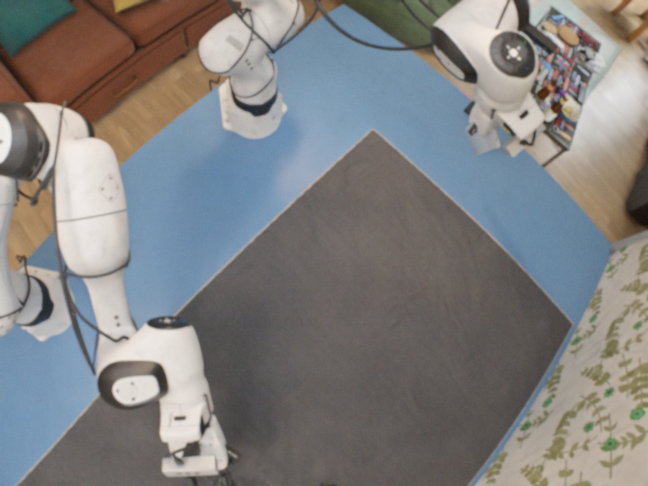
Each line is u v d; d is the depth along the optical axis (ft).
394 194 3.392
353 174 3.393
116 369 1.657
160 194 3.141
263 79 2.669
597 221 6.937
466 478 2.817
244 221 3.169
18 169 1.307
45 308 2.388
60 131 1.448
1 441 2.419
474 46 1.526
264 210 3.213
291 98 3.532
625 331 2.576
